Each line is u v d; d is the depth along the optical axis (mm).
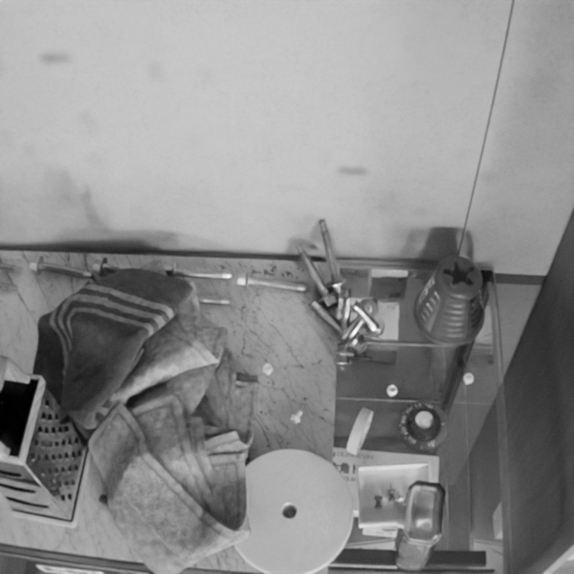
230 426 923
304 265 1044
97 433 912
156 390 933
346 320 993
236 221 1042
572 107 823
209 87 848
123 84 851
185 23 775
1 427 840
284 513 893
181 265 1083
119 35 792
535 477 1079
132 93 861
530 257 1057
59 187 1006
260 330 1024
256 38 787
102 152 946
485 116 850
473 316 984
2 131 922
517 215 986
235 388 964
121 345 921
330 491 884
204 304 1048
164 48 805
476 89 819
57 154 953
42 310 1052
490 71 795
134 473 857
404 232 1035
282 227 1046
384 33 769
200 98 863
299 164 942
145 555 835
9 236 1105
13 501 855
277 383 983
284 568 838
